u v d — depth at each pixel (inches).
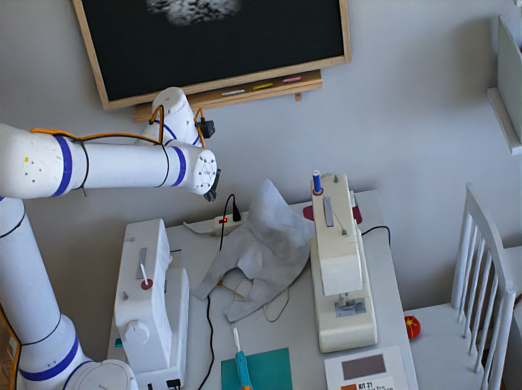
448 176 104.70
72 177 64.73
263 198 99.54
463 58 95.65
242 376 82.31
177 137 84.01
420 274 113.49
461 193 106.24
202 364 88.43
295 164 102.75
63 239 107.62
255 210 99.89
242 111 98.31
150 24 90.93
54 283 111.63
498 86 96.24
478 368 94.87
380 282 92.36
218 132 99.76
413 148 102.17
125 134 72.05
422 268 112.91
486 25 93.48
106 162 68.66
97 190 103.64
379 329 87.51
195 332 91.96
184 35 91.82
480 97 98.59
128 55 92.86
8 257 68.01
